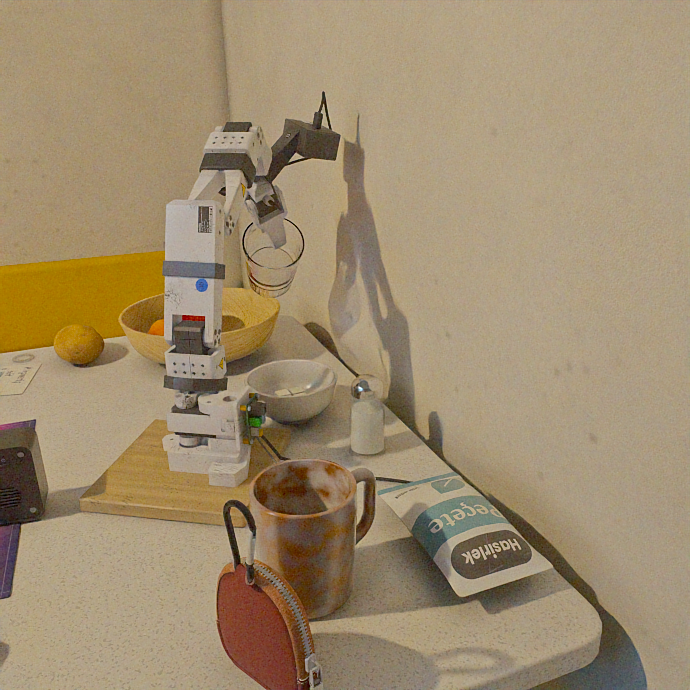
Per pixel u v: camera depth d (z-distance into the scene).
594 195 0.469
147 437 0.734
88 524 0.614
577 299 0.503
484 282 0.617
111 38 1.326
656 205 0.421
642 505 0.472
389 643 0.477
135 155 1.415
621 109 0.435
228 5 1.323
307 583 0.481
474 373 0.659
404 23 0.682
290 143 0.794
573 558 0.556
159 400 0.855
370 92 0.781
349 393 0.863
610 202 0.456
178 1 1.348
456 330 0.679
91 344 0.946
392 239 0.787
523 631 0.485
